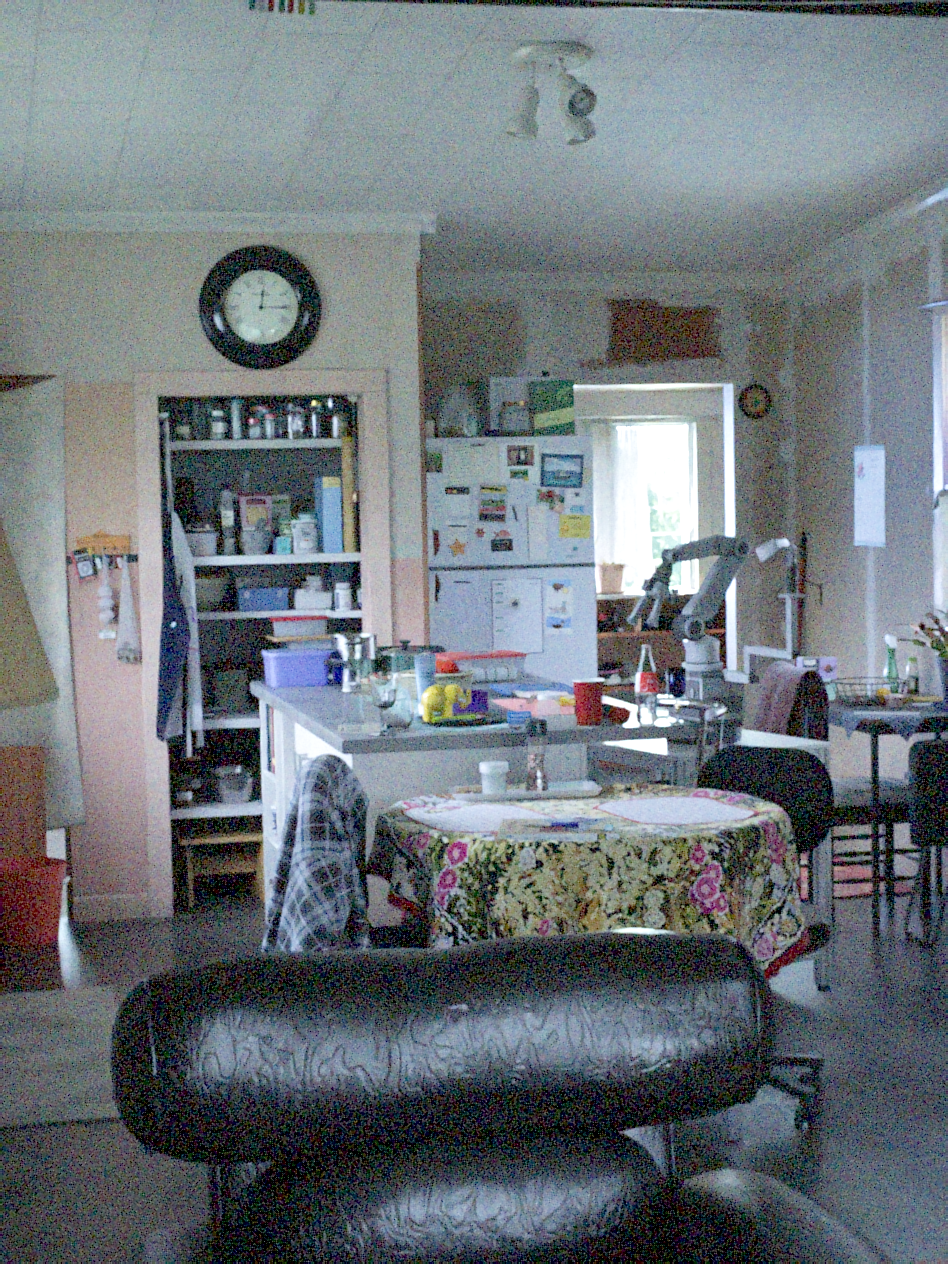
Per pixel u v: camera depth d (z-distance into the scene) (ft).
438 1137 9.900
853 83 22.359
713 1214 9.620
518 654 24.072
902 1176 16.401
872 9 13.555
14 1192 16.457
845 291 29.891
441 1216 9.726
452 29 20.067
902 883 28.193
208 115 22.437
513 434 29.031
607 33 20.389
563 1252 9.836
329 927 16.368
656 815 17.614
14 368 26.254
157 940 25.584
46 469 26.384
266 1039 9.656
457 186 25.801
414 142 23.811
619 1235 9.941
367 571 27.333
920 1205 15.741
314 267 26.968
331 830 16.644
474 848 16.236
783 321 31.855
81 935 25.964
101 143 23.285
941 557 27.020
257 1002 9.684
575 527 29.008
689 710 22.324
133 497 26.652
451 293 30.761
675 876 16.160
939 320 26.947
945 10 13.660
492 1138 9.942
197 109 22.209
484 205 26.786
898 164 25.725
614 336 31.314
